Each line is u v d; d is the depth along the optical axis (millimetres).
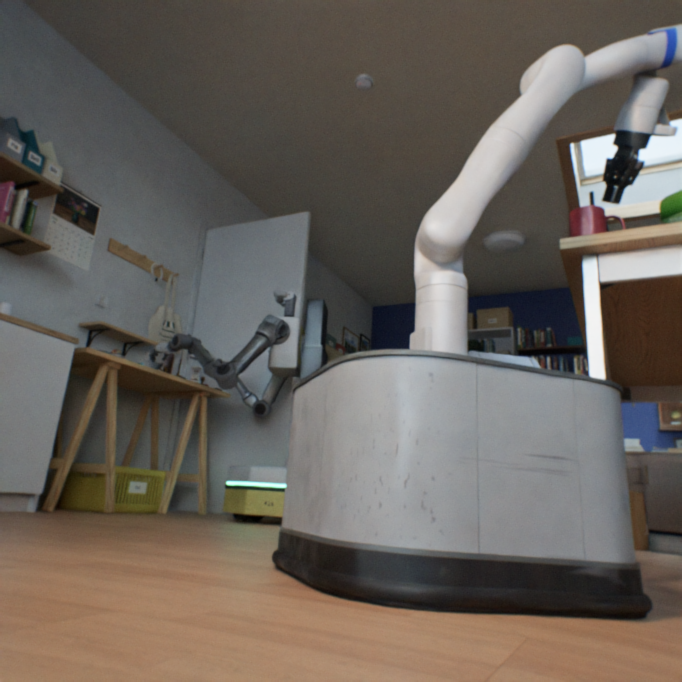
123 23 3191
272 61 3363
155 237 3851
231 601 609
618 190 1336
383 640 481
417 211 4881
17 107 3034
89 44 3361
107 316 3443
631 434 5556
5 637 424
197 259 4200
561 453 750
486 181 1038
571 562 711
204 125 3980
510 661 449
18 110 3037
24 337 2358
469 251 5549
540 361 5931
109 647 404
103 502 2789
